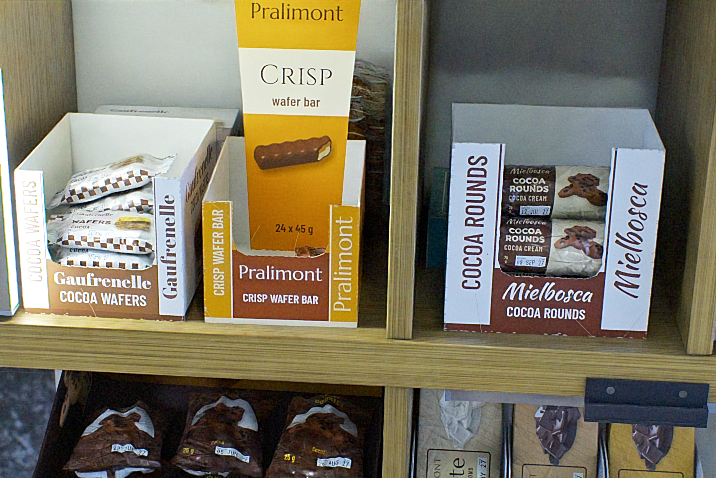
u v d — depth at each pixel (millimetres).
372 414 1400
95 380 1461
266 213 1298
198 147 1202
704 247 1108
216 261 1157
